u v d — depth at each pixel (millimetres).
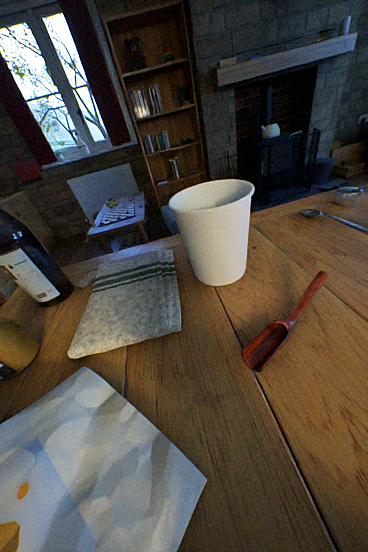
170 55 1793
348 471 133
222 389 189
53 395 195
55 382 233
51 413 176
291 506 127
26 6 1714
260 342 213
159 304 277
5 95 1836
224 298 281
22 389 236
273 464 143
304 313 235
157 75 2013
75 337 262
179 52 1948
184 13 1630
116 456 153
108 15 1744
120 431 167
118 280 347
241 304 266
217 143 2138
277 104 2304
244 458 149
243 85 1904
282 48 1791
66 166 2331
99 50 1814
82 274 423
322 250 317
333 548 113
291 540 117
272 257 331
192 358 220
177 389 198
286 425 159
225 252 259
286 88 2232
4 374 240
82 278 395
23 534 119
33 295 330
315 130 2071
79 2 1617
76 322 308
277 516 125
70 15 1648
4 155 2166
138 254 440
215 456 153
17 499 129
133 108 2128
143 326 252
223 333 237
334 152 2446
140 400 197
